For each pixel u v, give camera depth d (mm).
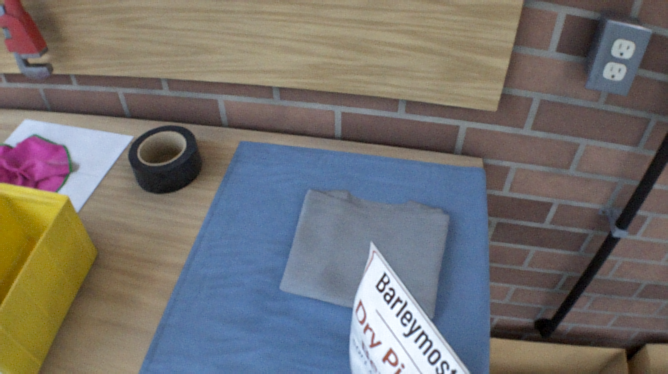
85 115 901
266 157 804
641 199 749
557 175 820
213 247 677
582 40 626
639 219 854
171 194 750
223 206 731
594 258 901
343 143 827
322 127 847
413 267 633
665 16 561
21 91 916
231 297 621
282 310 609
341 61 715
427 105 770
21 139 855
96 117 894
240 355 566
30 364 518
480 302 609
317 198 719
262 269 651
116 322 594
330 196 728
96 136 852
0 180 728
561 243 949
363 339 425
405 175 772
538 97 714
